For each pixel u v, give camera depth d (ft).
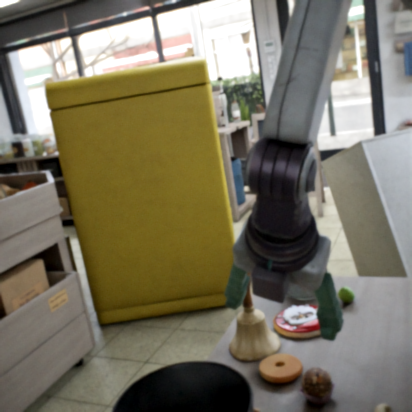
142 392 1.216
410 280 2.880
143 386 1.217
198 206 8.006
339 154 7.135
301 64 1.171
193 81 7.579
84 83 7.601
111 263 8.212
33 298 6.757
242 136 14.466
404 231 6.457
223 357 2.414
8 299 6.335
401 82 15.957
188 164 7.857
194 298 8.352
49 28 21.336
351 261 9.378
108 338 7.994
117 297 8.344
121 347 7.633
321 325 1.679
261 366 2.214
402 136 6.775
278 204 1.303
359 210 6.988
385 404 1.850
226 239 8.128
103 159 7.835
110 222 8.059
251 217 1.455
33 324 6.221
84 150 7.803
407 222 6.498
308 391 1.946
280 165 1.176
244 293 1.791
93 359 7.419
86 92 7.609
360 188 6.843
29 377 6.116
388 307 2.618
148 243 8.139
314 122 1.205
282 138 1.201
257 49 17.838
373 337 2.364
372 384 2.028
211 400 1.263
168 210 8.019
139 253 8.176
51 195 7.040
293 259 1.383
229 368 1.195
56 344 6.575
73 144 7.782
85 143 7.779
